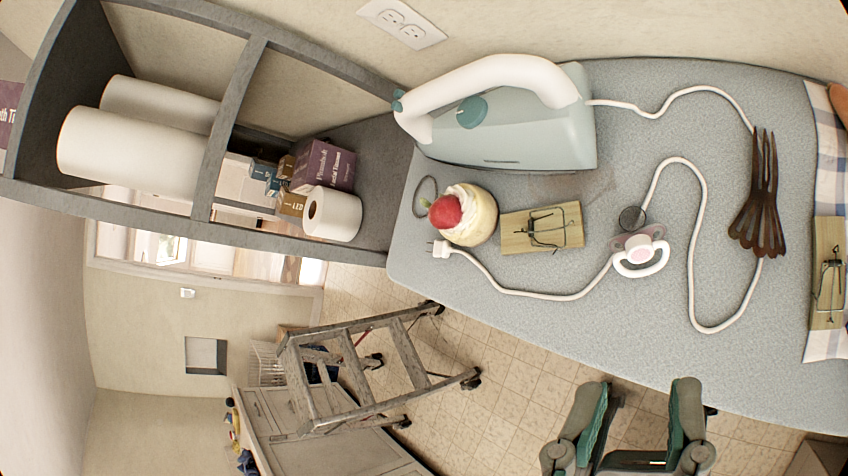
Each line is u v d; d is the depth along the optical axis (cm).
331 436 139.6
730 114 16.2
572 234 28.2
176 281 166.4
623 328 23.3
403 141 60.0
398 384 170.3
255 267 461.6
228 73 55.5
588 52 28.3
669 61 21.1
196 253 579.9
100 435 79.1
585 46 27.5
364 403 107.7
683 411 6.0
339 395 185.8
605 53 27.0
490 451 117.4
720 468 42.1
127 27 27.7
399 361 173.1
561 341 27.8
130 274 139.7
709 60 17.3
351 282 224.5
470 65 23.6
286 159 84.1
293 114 84.9
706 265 18.1
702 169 19.1
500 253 35.3
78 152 21.2
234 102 33.4
